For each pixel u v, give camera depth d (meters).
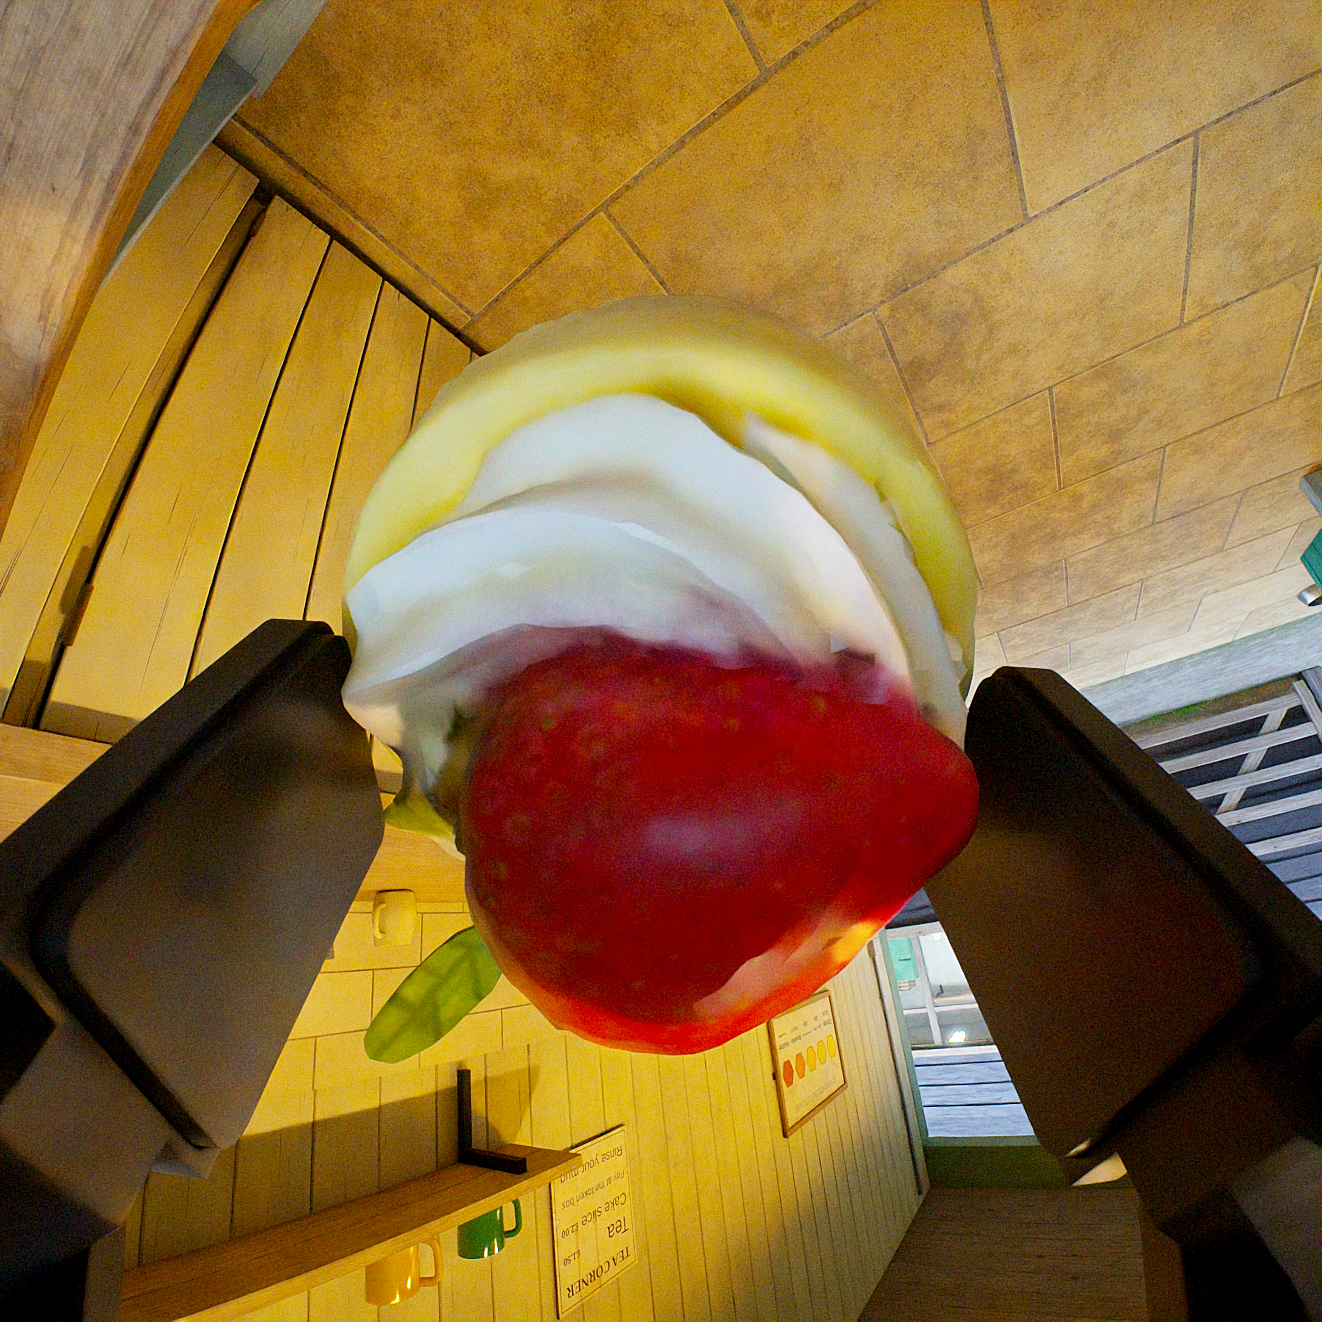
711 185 0.822
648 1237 1.272
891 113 0.744
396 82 0.656
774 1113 1.873
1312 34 0.612
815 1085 2.139
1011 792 0.056
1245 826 3.579
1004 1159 2.625
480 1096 1.087
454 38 0.624
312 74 0.631
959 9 0.631
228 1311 0.535
